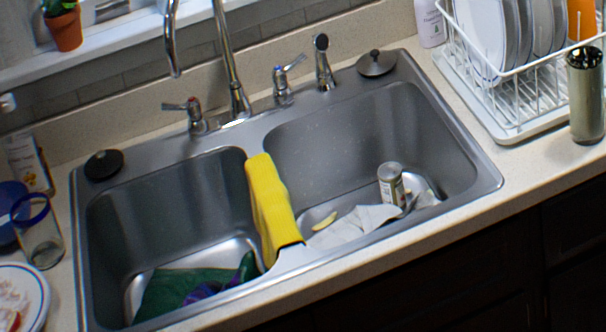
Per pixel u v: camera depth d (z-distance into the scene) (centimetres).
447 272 161.8
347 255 151.7
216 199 186.3
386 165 191.8
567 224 169.6
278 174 188.8
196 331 140.4
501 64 172.5
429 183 196.8
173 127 192.4
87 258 157.4
